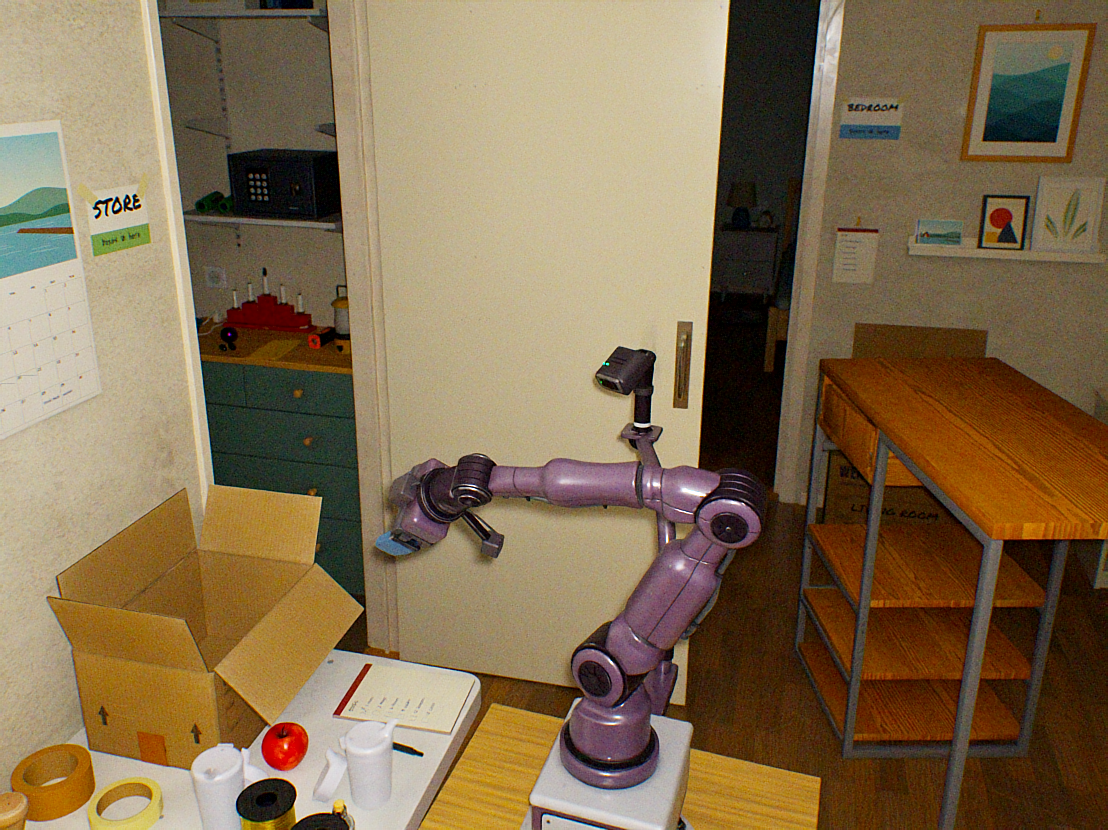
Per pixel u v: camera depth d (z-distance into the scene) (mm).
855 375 2649
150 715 1532
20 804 1333
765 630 3236
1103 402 3543
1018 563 3663
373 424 2885
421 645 3022
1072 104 3400
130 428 1726
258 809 1332
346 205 2689
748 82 7351
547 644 2903
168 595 1764
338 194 3351
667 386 2554
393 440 2818
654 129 2360
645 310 2505
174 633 1428
